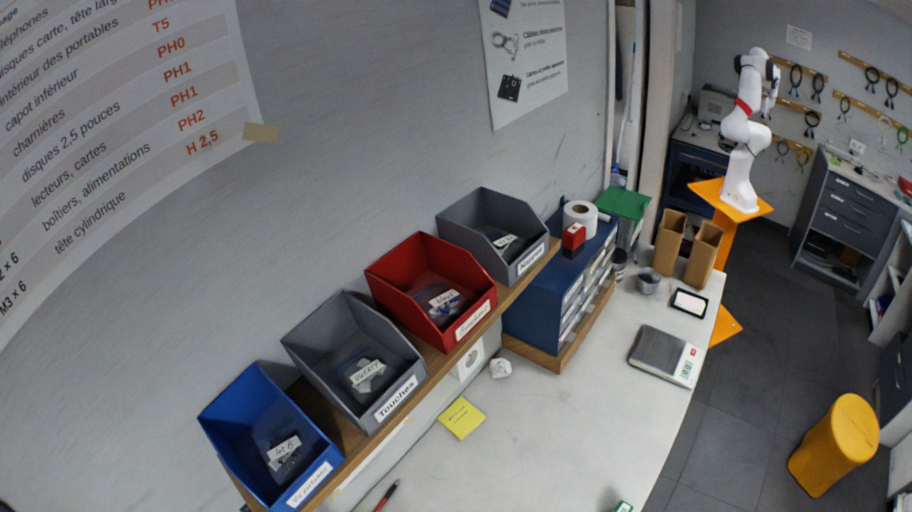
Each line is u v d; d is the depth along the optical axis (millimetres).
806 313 1874
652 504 1295
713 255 916
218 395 360
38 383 156
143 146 217
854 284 1838
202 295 317
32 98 101
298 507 322
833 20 1247
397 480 697
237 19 238
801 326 1810
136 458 267
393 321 521
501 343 948
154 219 251
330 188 412
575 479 670
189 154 259
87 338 209
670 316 951
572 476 676
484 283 512
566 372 869
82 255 192
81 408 204
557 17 643
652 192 2131
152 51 186
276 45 286
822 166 1756
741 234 2560
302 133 355
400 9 379
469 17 472
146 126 212
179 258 285
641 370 841
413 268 563
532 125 716
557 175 883
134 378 262
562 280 746
